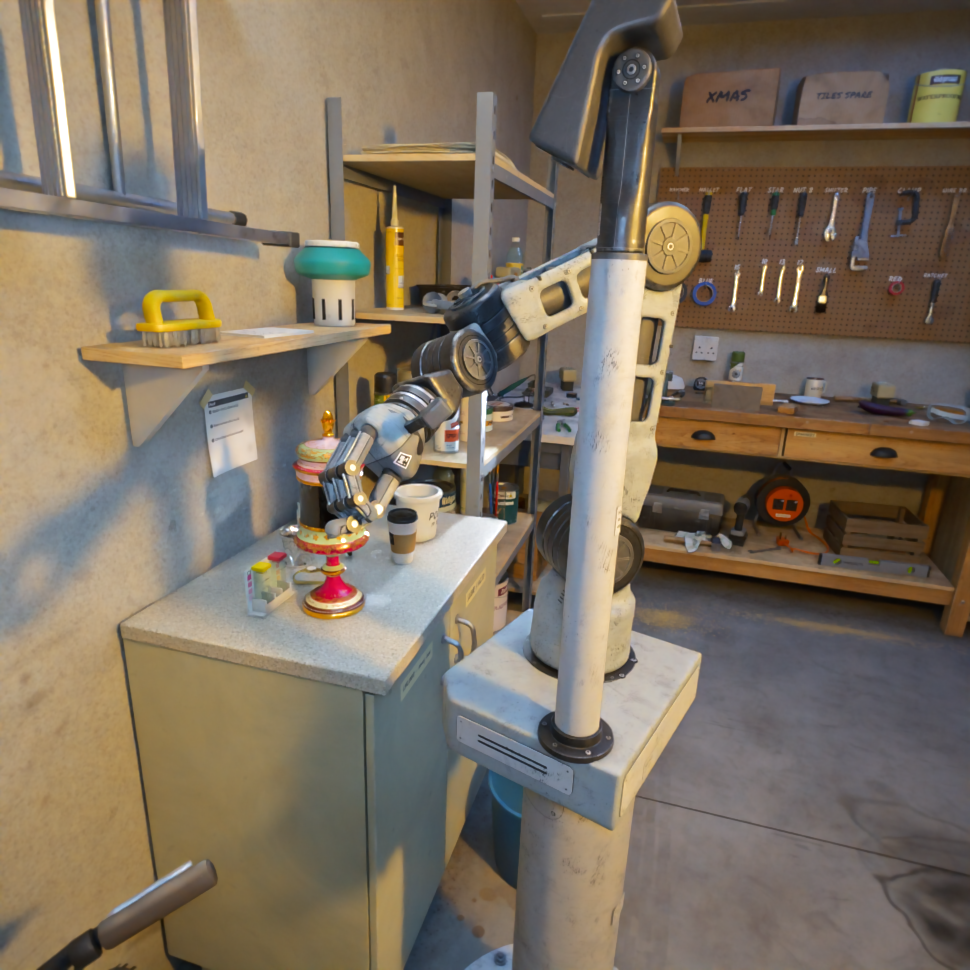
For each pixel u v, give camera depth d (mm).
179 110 1002
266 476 1500
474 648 1400
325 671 1019
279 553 1197
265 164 1365
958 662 2671
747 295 3278
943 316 3071
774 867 1699
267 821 1156
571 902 984
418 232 2154
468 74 2419
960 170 2903
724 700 2369
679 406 2907
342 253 1407
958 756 2131
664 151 3231
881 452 2725
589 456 660
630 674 912
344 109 1633
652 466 858
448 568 1372
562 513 898
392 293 1823
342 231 1610
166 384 1046
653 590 3186
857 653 2707
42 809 1031
